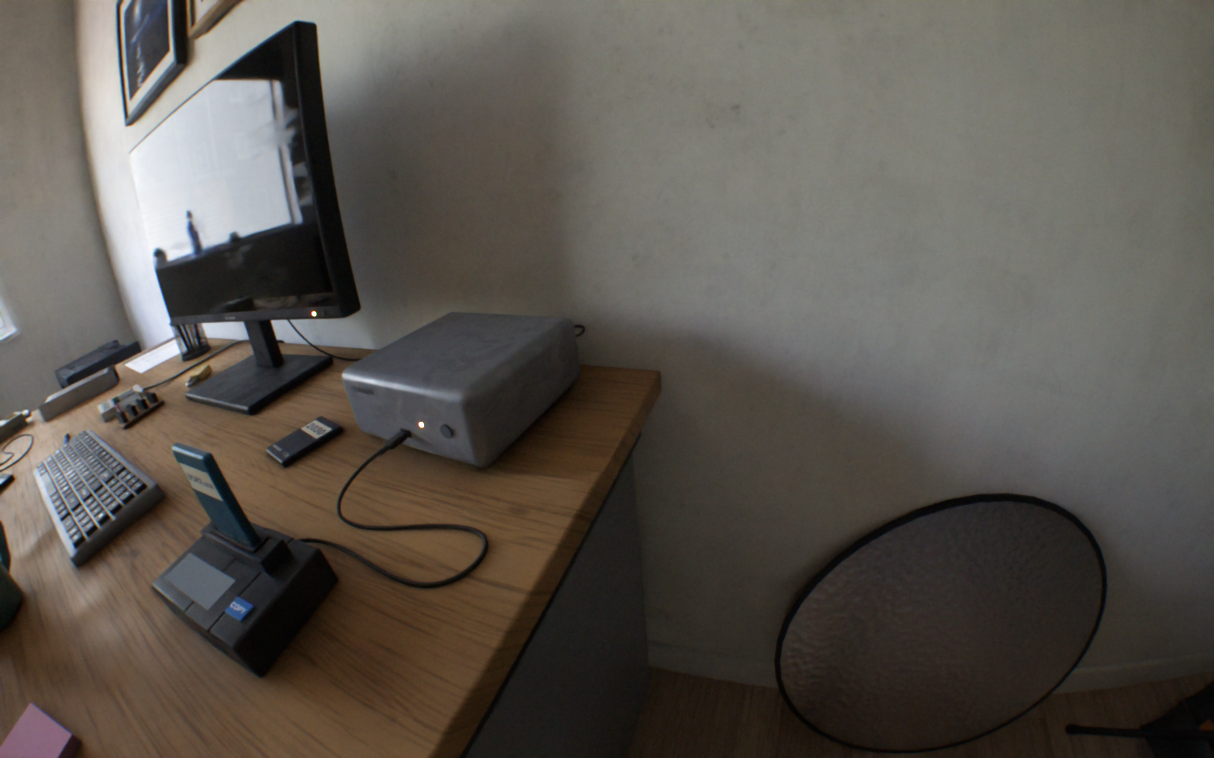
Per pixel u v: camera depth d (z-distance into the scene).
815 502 0.595
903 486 0.541
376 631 0.237
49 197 0.829
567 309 0.582
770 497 0.614
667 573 0.751
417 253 0.617
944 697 0.571
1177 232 0.280
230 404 0.520
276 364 0.634
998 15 0.279
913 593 0.559
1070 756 0.473
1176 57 0.202
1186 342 0.317
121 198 0.918
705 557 0.705
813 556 0.639
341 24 0.481
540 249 0.556
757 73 0.393
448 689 0.206
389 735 0.176
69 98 0.788
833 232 0.442
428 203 0.574
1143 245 0.307
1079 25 0.244
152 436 0.465
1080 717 0.533
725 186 0.457
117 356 0.980
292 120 0.384
